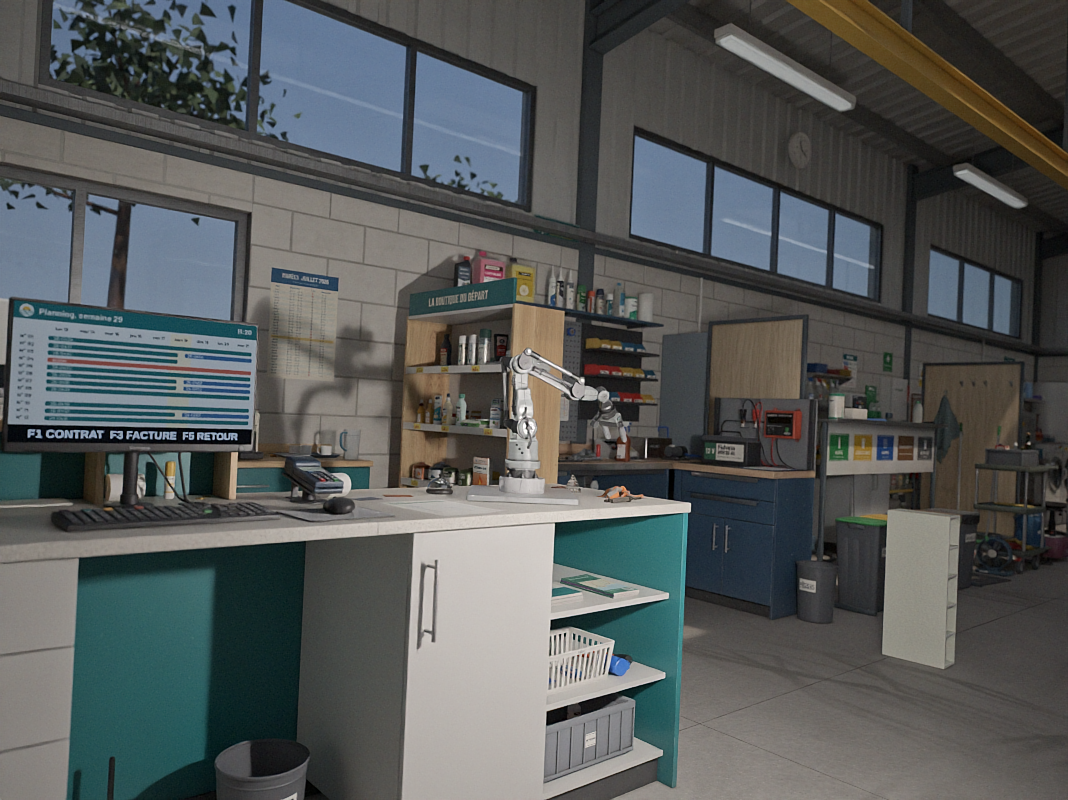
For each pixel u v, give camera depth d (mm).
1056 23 6562
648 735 2635
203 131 4142
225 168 4151
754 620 4779
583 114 5830
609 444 5550
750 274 6999
